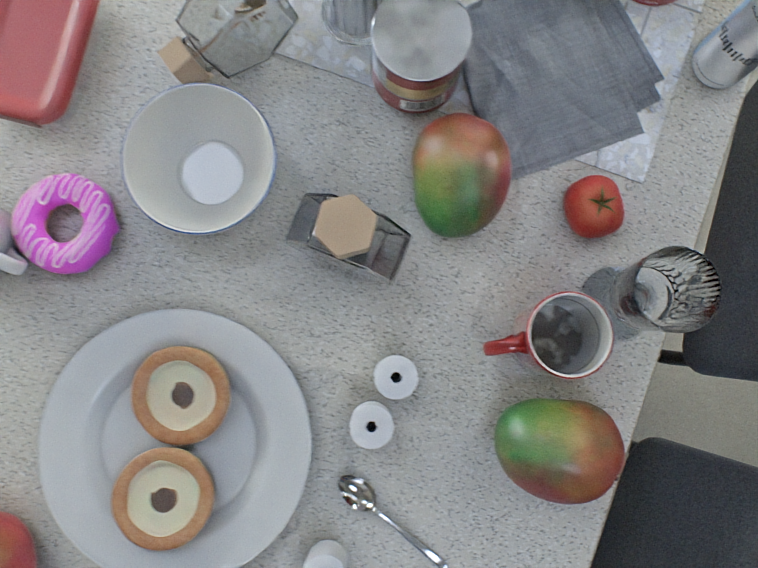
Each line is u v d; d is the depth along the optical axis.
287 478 0.747
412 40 0.709
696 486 0.838
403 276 0.790
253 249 0.792
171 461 0.742
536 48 0.808
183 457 0.741
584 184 0.748
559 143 0.798
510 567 0.761
